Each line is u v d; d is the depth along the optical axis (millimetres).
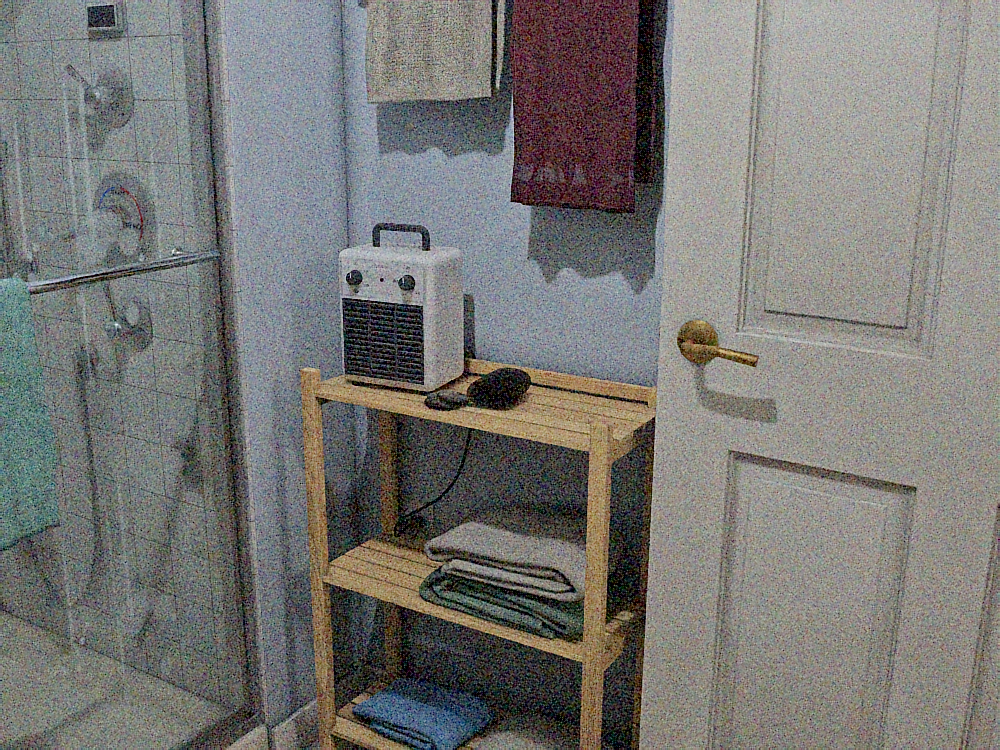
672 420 1584
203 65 1702
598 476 1571
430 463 2073
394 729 1981
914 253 1339
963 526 1378
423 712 1993
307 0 1851
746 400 1511
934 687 1449
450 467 2049
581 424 1664
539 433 1620
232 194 1768
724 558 1594
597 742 1696
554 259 1822
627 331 1780
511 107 1797
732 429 1533
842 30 1324
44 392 1431
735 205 1454
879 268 1366
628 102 1593
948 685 1437
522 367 1873
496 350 1929
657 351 1760
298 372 1979
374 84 1833
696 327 1520
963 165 1280
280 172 1858
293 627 2075
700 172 1472
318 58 1899
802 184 1398
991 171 1264
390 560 2002
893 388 1390
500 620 1764
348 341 1836
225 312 1819
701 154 1465
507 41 1772
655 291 1736
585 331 1823
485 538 1798
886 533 1445
